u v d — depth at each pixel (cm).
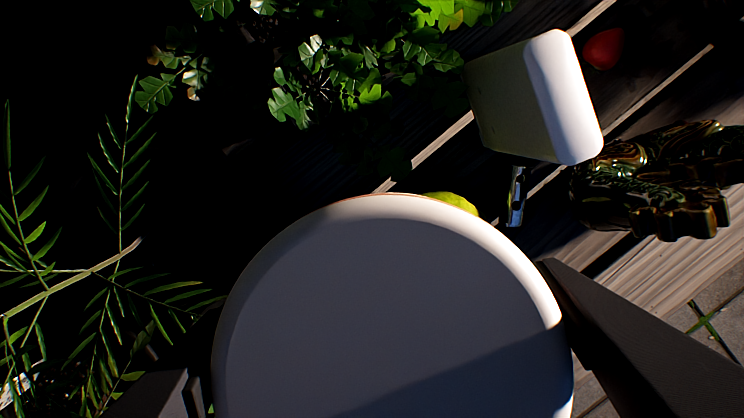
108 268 32.9
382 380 10.9
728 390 7.9
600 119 40.7
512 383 10.8
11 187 17.2
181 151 39.0
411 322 10.8
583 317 10.9
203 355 11.8
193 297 32.7
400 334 10.8
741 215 42.4
